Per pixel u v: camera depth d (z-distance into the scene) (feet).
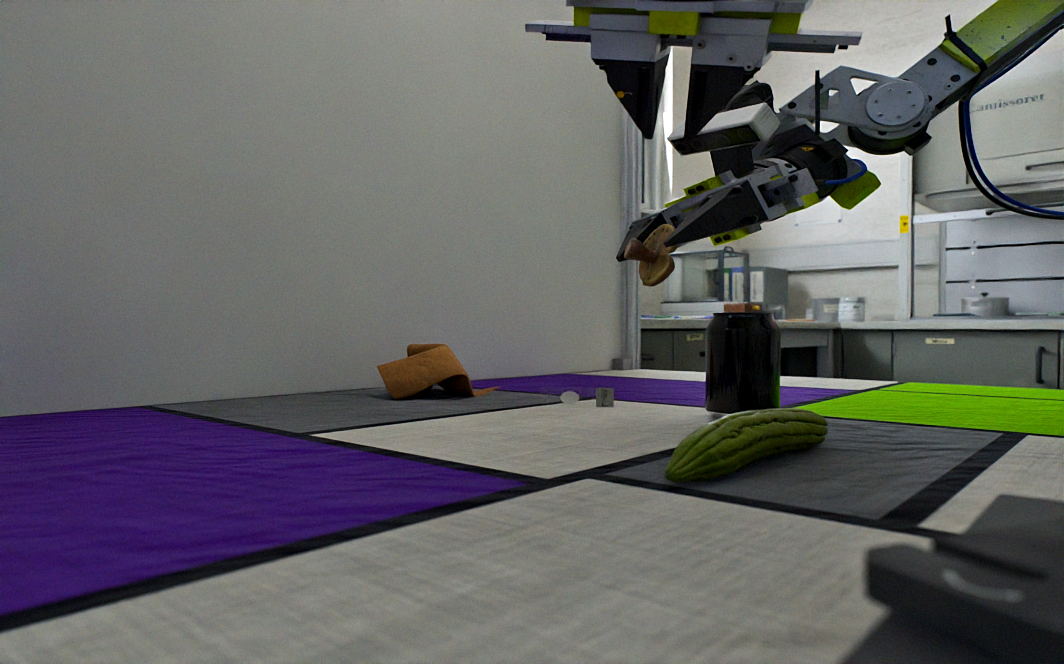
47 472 1.330
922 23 10.162
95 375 2.347
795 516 1.032
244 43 2.721
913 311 8.434
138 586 0.747
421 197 3.385
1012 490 1.202
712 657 0.590
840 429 1.919
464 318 3.602
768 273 10.643
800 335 7.955
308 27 2.926
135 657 0.587
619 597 0.720
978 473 1.342
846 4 10.863
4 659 0.583
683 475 1.211
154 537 0.921
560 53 4.165
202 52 2.601
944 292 9.711
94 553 0.856
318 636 0.628
